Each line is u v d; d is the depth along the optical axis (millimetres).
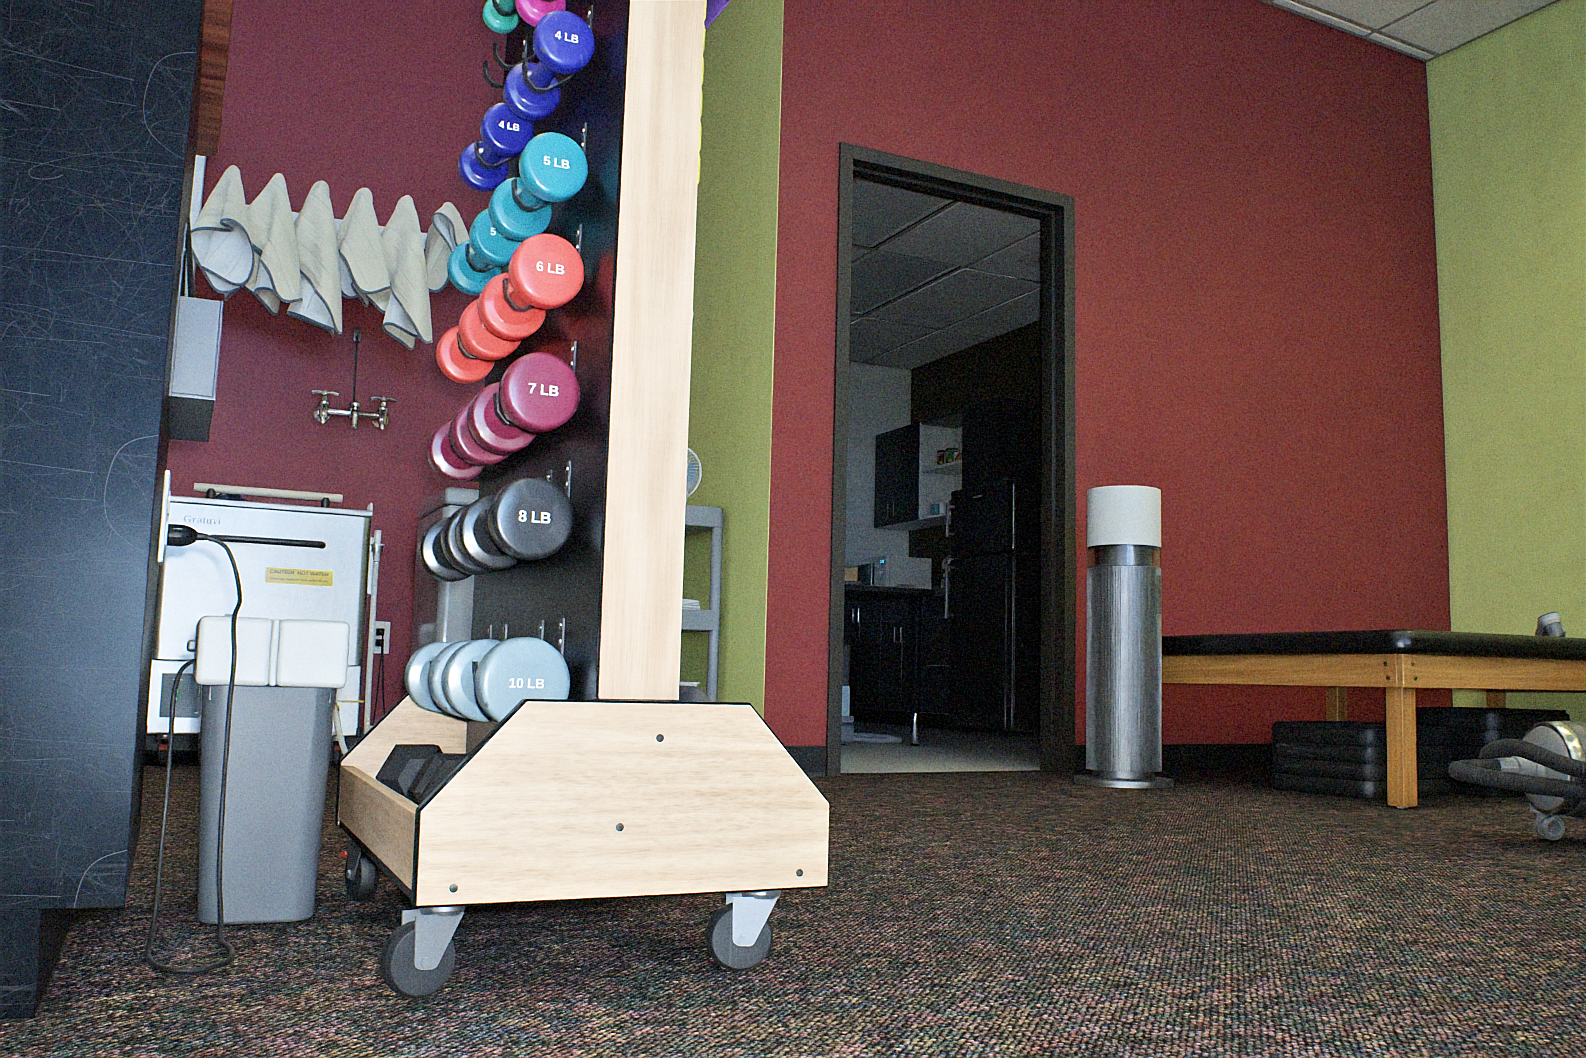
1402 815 3236
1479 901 1928
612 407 1344
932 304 8251
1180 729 4852
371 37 4732
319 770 1601
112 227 1174
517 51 1893
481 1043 1096
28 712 1108
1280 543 5176
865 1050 1110
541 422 1384
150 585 1279
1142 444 4898
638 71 1392
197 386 1405
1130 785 3952
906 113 4557
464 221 4827
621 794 1292
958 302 8191
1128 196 4987
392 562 4596
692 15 1428
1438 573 5596
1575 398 5145
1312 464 5302
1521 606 5300
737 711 1356
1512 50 5496
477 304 1651
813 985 1342
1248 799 3636
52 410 1138
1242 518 5095
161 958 1354
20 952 1105
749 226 4492
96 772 1127
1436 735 3842
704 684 4554
